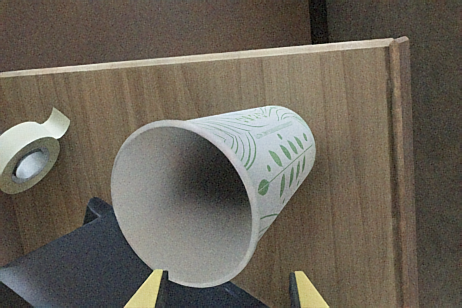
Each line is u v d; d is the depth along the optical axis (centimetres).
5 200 46.7
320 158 31.9
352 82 29.8
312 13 112.2
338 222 32.4
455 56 109.9
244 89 33.2
